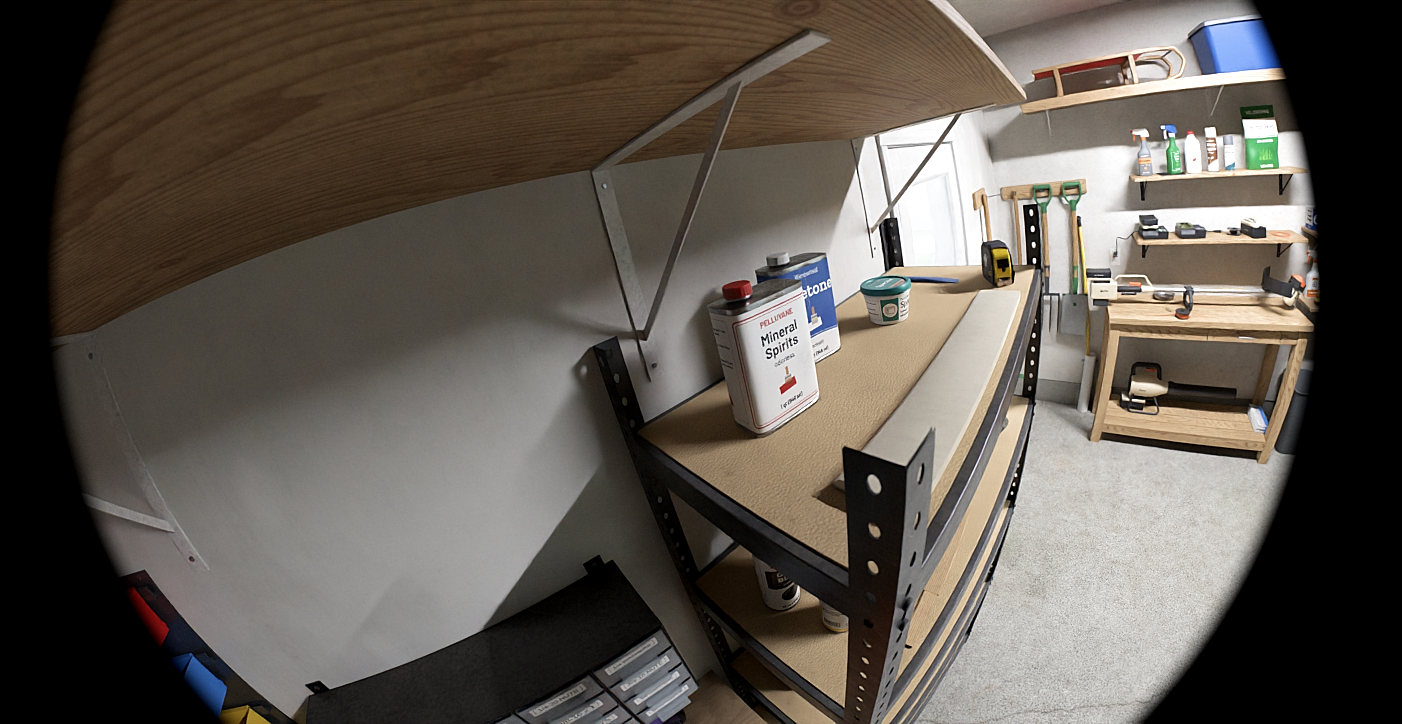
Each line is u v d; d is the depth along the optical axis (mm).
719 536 628
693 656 601
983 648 863
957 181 1439
